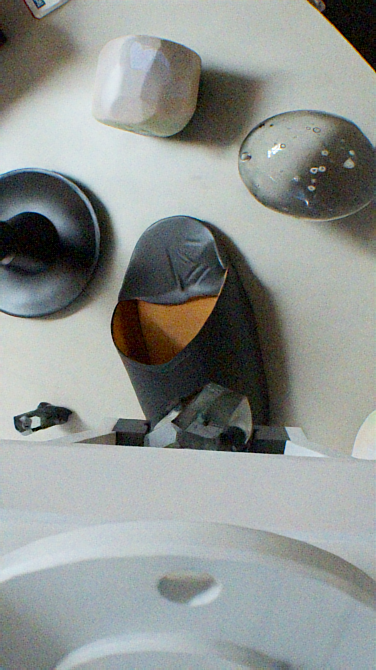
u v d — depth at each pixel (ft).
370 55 2.422
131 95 0.828
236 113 0.897
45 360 1.544
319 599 0.167
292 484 0.305
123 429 0.495
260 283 1.066
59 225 1.297
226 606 0.176
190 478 0.317
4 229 1.243
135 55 0.765
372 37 2.316
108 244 1.245
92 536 0.187
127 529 0.186
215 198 1.030
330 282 0.973
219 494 0.295
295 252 0.987
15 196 1.331
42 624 0.199
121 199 1.163
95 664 0.194
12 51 1.099
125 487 0.306
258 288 1.074
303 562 0.166
